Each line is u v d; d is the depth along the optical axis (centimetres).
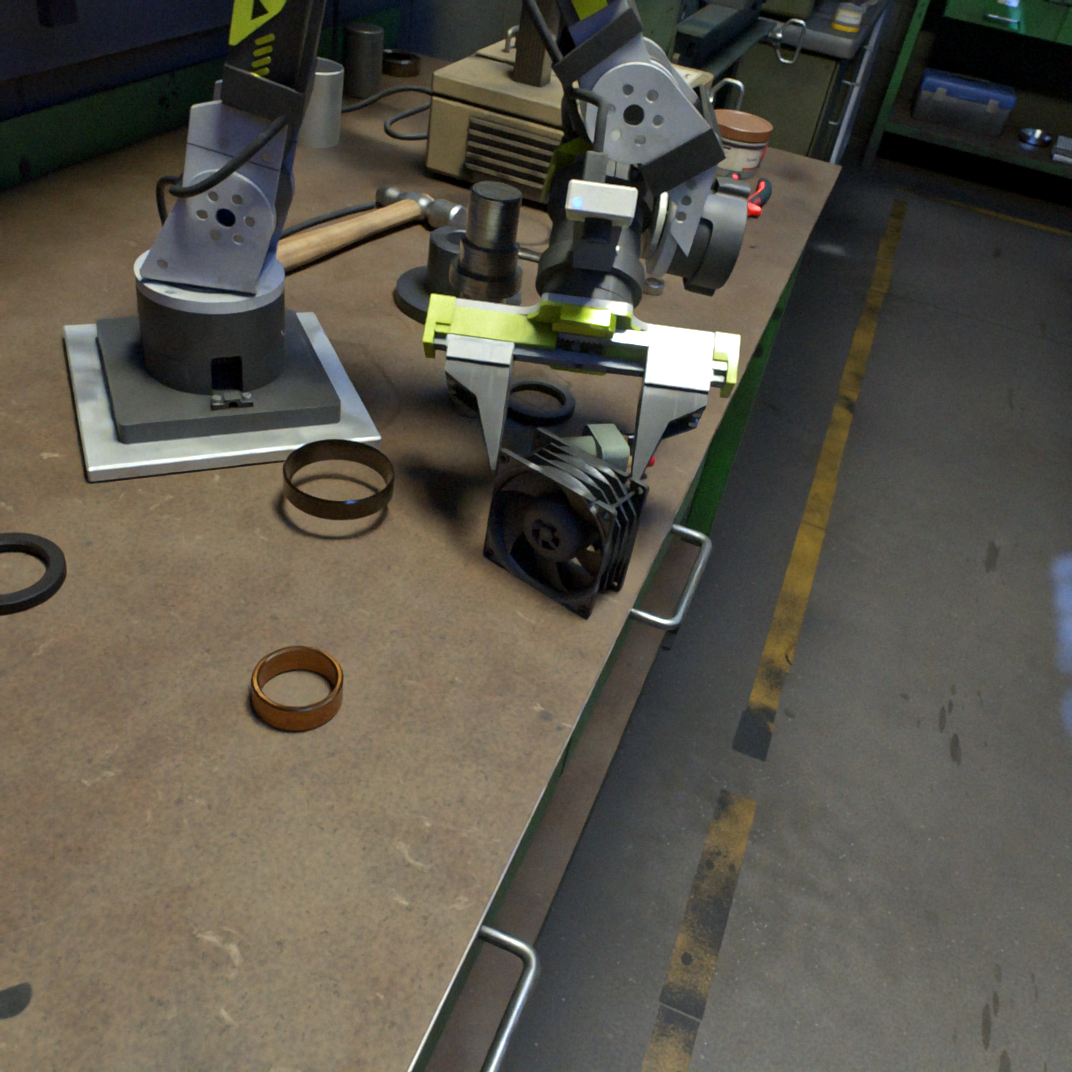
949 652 198.5
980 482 251.6
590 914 142.0
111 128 102.9
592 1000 132.3
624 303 58.3
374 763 48.8
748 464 241.7
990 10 400.5
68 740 47.1
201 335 63.9
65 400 68.4
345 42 127.1
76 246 86.3
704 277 63.4
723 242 61.6
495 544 61.1
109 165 101.1
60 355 72.7
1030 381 302.5
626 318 58.5
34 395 68.3
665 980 136.0
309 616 55.9
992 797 170.5
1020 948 148.3
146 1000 38.5
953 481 250.0
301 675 52.4
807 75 273.9
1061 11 392.6
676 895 146.5
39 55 89.1
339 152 114.0
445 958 41.6
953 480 250.4
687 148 57.4
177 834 44.2
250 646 53.5
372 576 59.2
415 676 53.6
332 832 45.4
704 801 160.7
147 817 44.6
